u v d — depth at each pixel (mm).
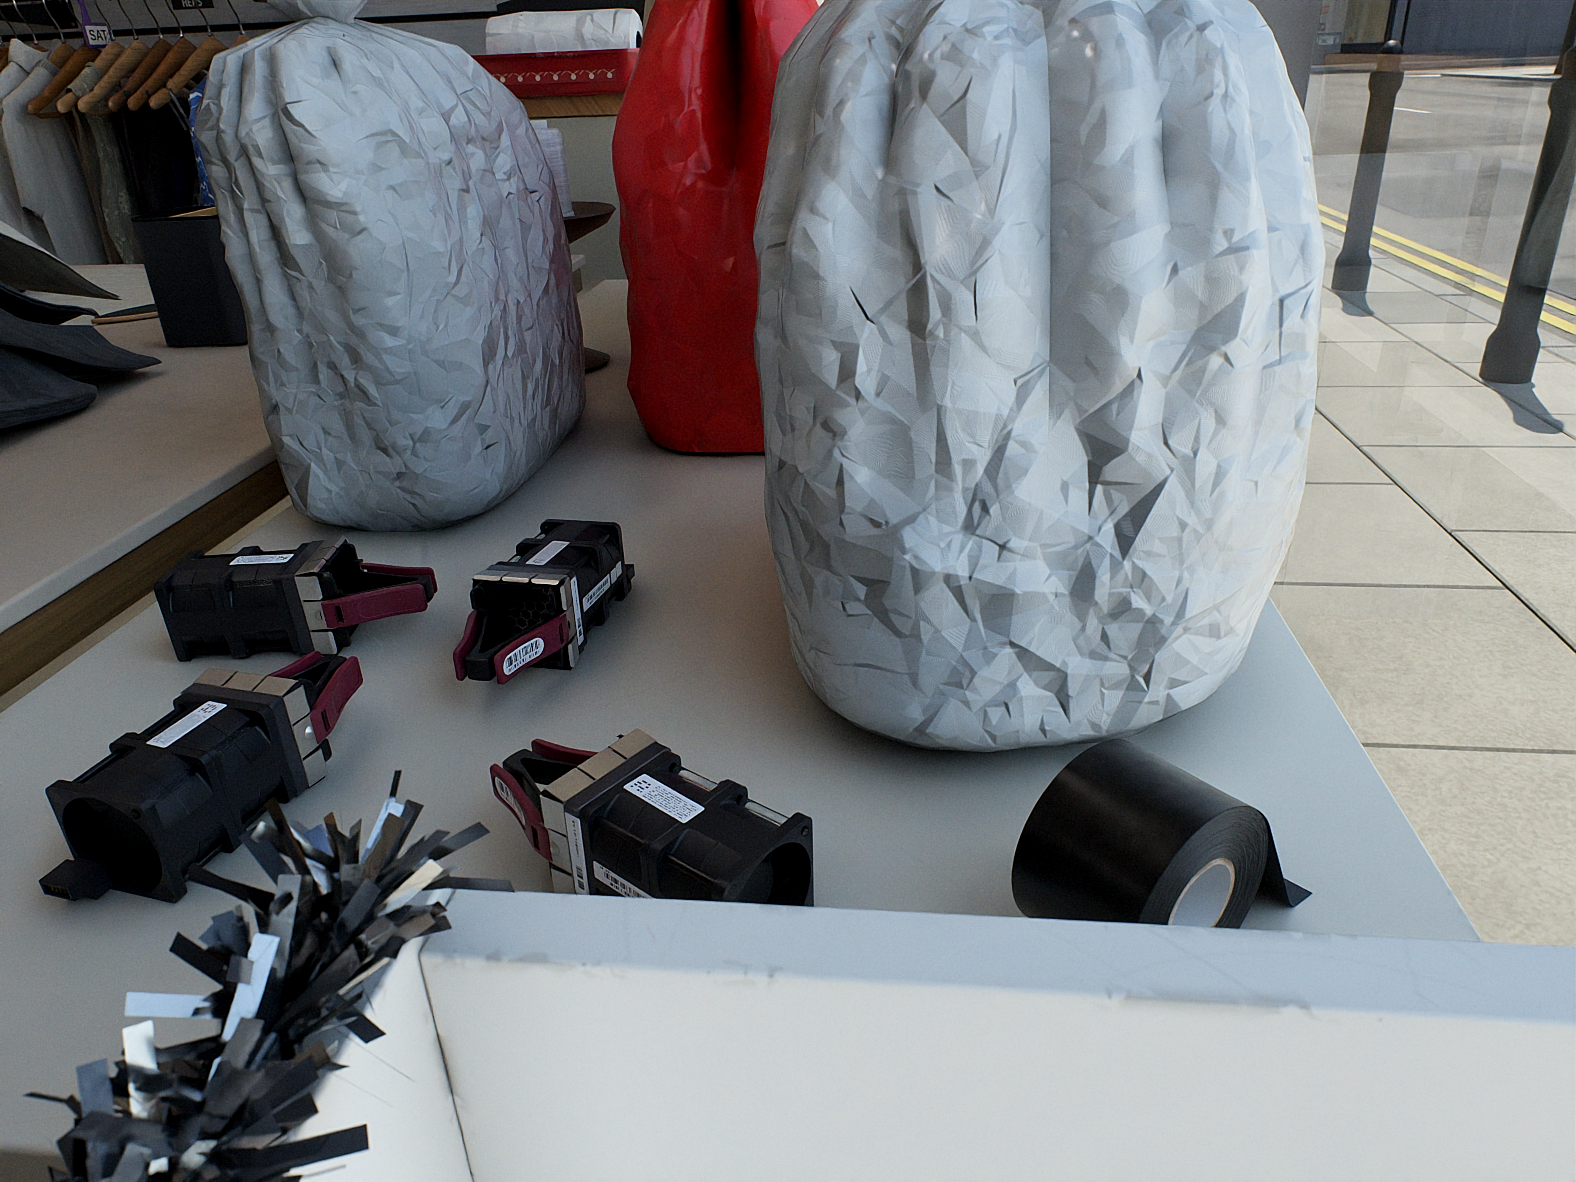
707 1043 197
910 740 387
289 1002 167
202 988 319
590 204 943
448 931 201
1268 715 425
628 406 838
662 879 308
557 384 715
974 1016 186
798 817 315
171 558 605
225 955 166
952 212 333
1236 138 317
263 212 534
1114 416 333
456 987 198
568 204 896
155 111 2140
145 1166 142
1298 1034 180
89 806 360
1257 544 362
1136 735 416
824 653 392
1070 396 336
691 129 652
